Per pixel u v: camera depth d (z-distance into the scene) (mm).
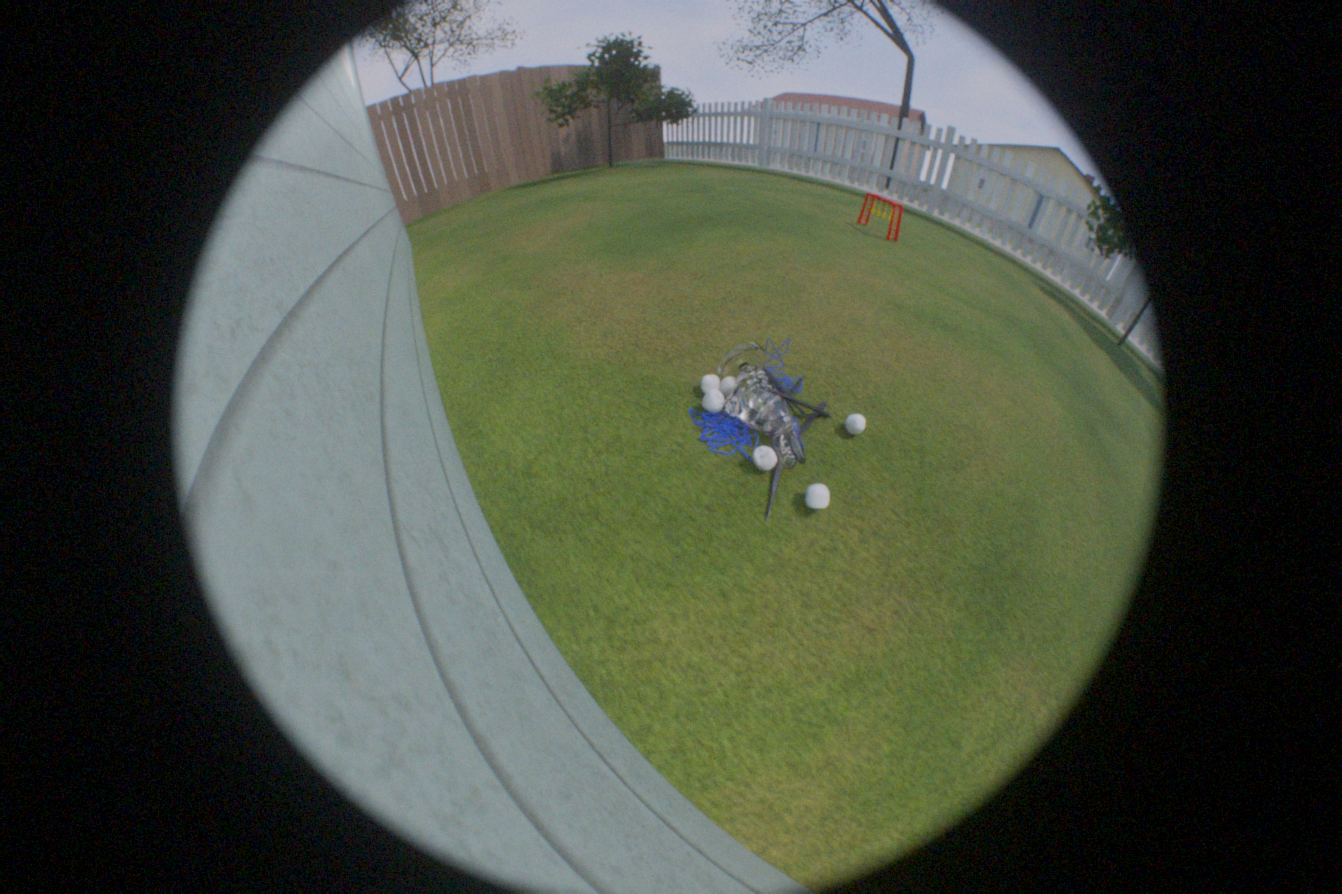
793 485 367
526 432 436
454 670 102
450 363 565
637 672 241
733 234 1003
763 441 413
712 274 760
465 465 400
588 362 535
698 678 235
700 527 339
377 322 286
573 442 422
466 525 267
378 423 186
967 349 561
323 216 171
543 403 474
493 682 122
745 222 1125
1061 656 145
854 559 299
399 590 107
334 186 215
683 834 101
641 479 382
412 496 185
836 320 613
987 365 523
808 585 287
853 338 569
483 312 700
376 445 166
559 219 1313
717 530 336
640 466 394
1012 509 302
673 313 631
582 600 288
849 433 415
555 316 650
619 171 2853
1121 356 656
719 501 359
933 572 273
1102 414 401
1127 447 315
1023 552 257
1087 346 658
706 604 283
